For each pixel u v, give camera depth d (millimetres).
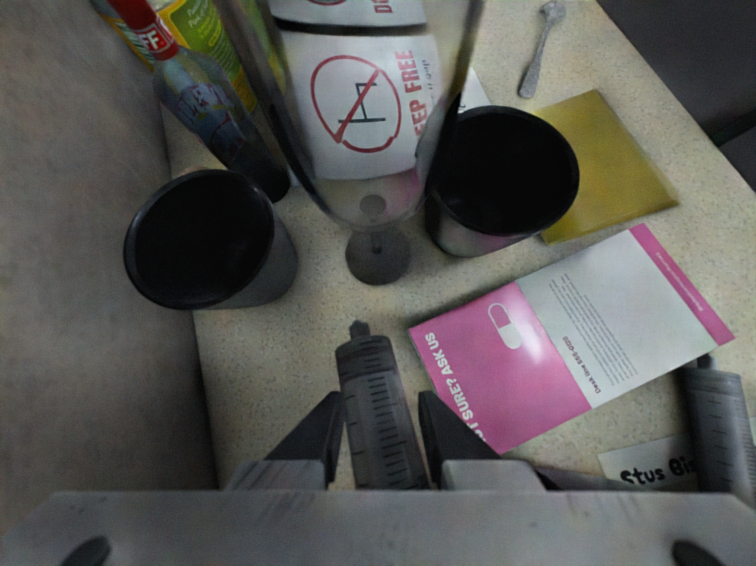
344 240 239
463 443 80
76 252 156
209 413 207
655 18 986
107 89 227
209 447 205
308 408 205
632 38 1069
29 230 138
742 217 226
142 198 223
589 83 269
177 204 173
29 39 173
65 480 119
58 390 127
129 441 150
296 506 51
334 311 223
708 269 217
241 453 199
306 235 242
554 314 198
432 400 101
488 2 305
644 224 212
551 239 215
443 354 195
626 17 1066
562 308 199
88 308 153
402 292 224
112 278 173
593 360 189
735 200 230
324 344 216
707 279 215
